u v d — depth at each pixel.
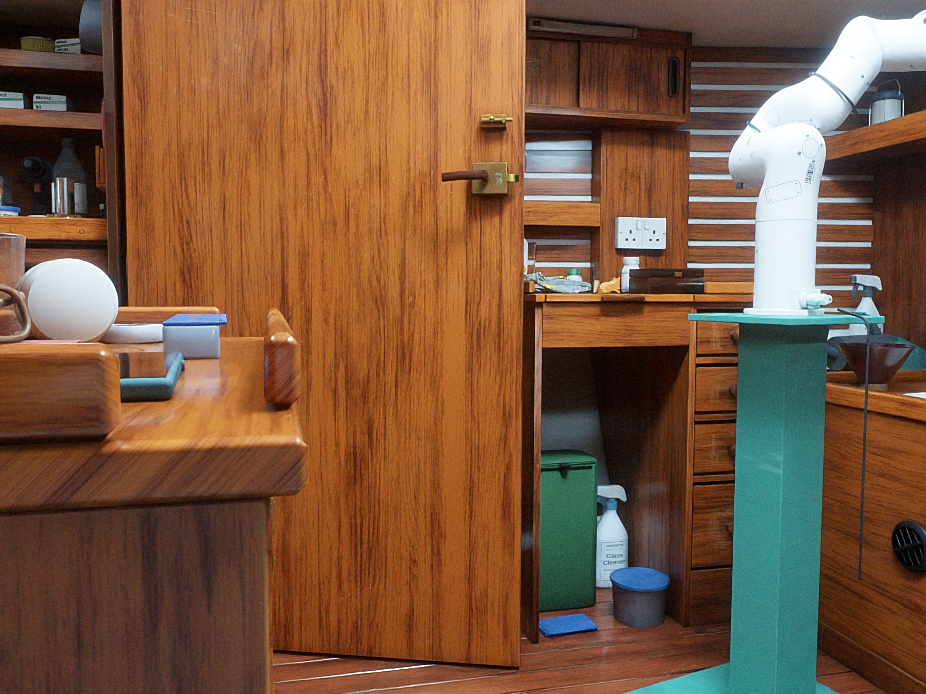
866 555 1.570
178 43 1.608
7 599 0.239
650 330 1.738
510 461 1.569
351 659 1.643
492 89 1.527
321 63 1.570
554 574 1.885
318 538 1.635
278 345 0.303
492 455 1.573
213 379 0.409
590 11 1.994
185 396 0.344
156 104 1.623
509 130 1.528
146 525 0.248
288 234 1.602
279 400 0.305
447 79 1.538
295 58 1.577
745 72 2.282
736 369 1.796
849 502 1.615
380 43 1.551
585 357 2.318
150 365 0.381
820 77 1.302
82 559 0.244
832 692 1.489
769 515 1.304
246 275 1.620
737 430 1.360
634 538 2.043
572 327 1.693
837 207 2.315
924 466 1.429
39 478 0.234
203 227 1.626
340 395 1.608
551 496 1.870
